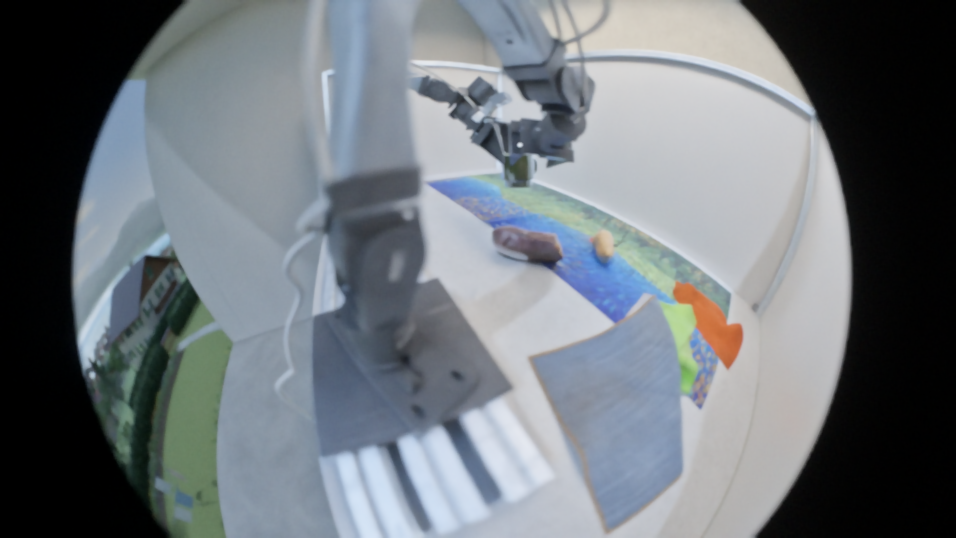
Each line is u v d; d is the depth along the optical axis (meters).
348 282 0.131
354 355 0.198
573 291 0.361
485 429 0.163
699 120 0.274
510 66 0.180
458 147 1.096
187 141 0.441
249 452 0.629
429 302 0.283
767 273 0.199
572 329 0.296
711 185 0.326
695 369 0.179
